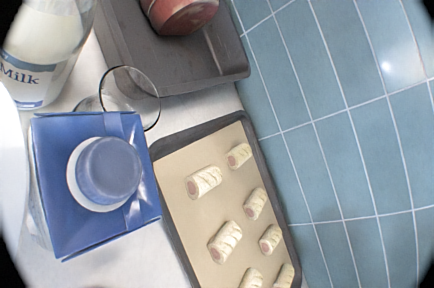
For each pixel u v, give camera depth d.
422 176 0.308
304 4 0.340
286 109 0.410
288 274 0.385
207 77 0.382
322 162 0.400
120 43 0.185
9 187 0.077
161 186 0.248
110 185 0.081
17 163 0.077
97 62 0.226
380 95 0.317
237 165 0.348
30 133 0.077
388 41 0.289
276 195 0.444
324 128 0.381
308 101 0.383
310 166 0.415
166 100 0.294
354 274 0.421
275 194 0.441
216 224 0.303
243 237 0.344
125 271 0.195
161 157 0.262
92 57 0.223
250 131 0.434
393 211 0.348
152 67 0.286
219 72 0.415
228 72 0.408
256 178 0.423
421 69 0.273
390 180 0.340
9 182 0.077
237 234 0.295
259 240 0.371
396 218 0.348
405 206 0.334
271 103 0.423
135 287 0.198
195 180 0.263
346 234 0.410
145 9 0.280
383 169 0.342
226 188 0.341
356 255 0.408
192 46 0.370
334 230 0.422
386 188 0.347
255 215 0.351
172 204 0.254
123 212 0.095
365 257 0.398
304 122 0.398
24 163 0.075
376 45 0.300
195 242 0.266
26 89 0.131
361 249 0.399
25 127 0.159
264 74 0.414
